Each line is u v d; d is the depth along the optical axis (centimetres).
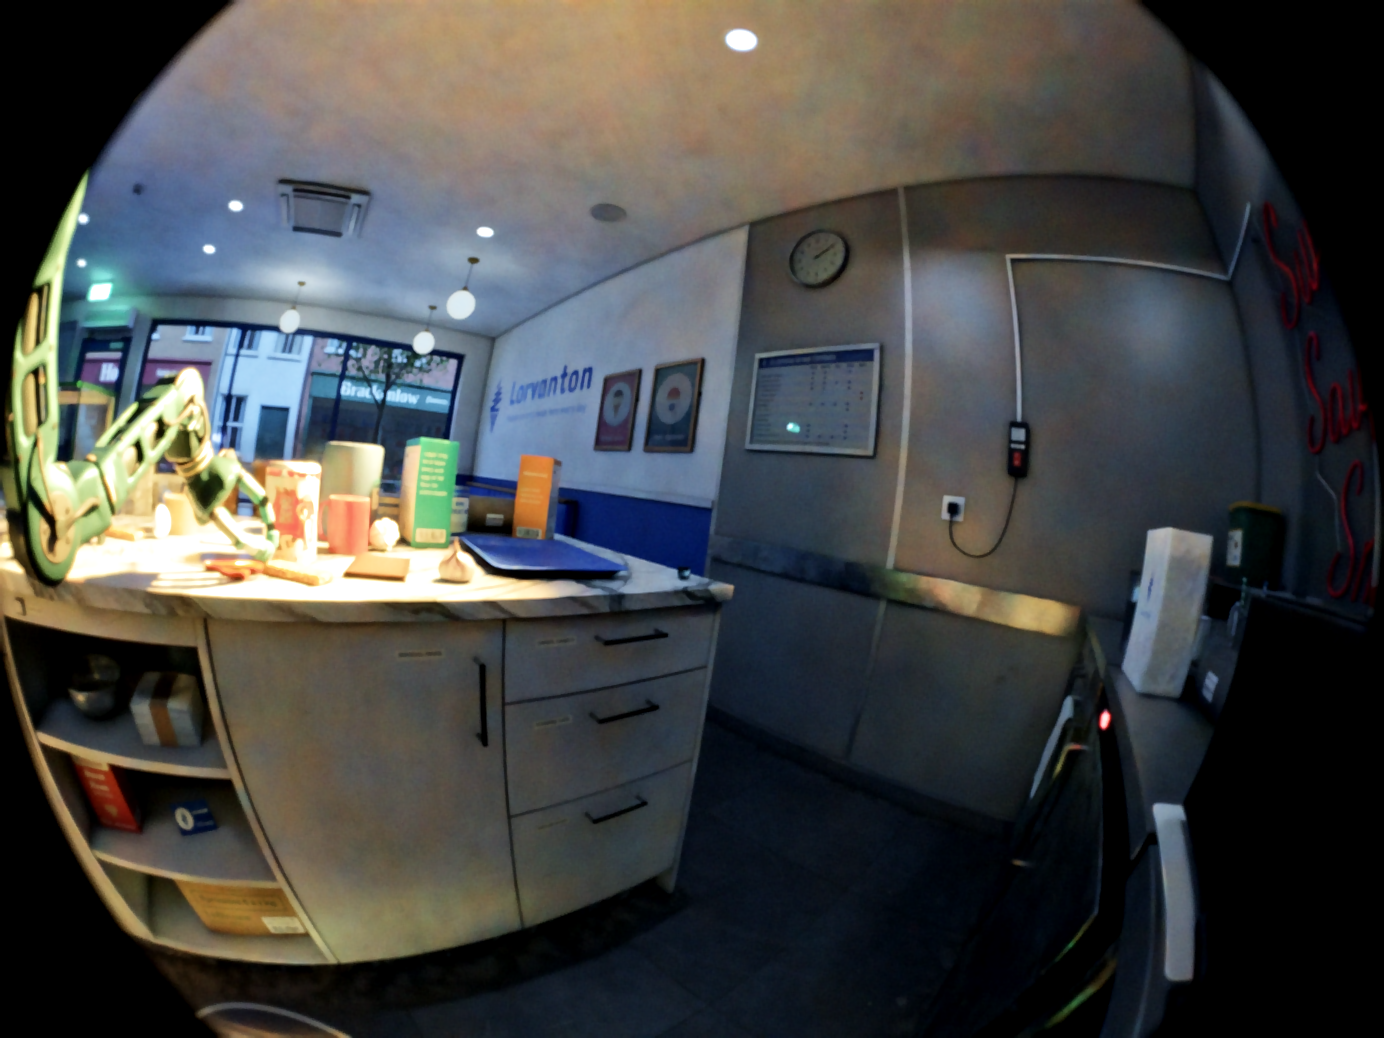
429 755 55.7
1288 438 33.0
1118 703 40.0
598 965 69.9
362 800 47.4
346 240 213.2
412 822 53.1
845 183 162.8
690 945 80.6
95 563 19.7
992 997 21.4
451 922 56.2
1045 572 120.6
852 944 78.4
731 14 74.4
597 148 157.6
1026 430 124.0
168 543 40.2
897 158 134.1
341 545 65.5
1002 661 128.9
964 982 37.0
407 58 76.2
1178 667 36.2
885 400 166.6
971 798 127.4
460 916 57.8
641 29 83.7
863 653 168.6
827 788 162.7
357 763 47.5
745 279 218.6
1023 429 124.7
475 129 133.7
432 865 54.9
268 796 36.1
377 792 49.3
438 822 56.4
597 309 317.1
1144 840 14.4
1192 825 10.3
